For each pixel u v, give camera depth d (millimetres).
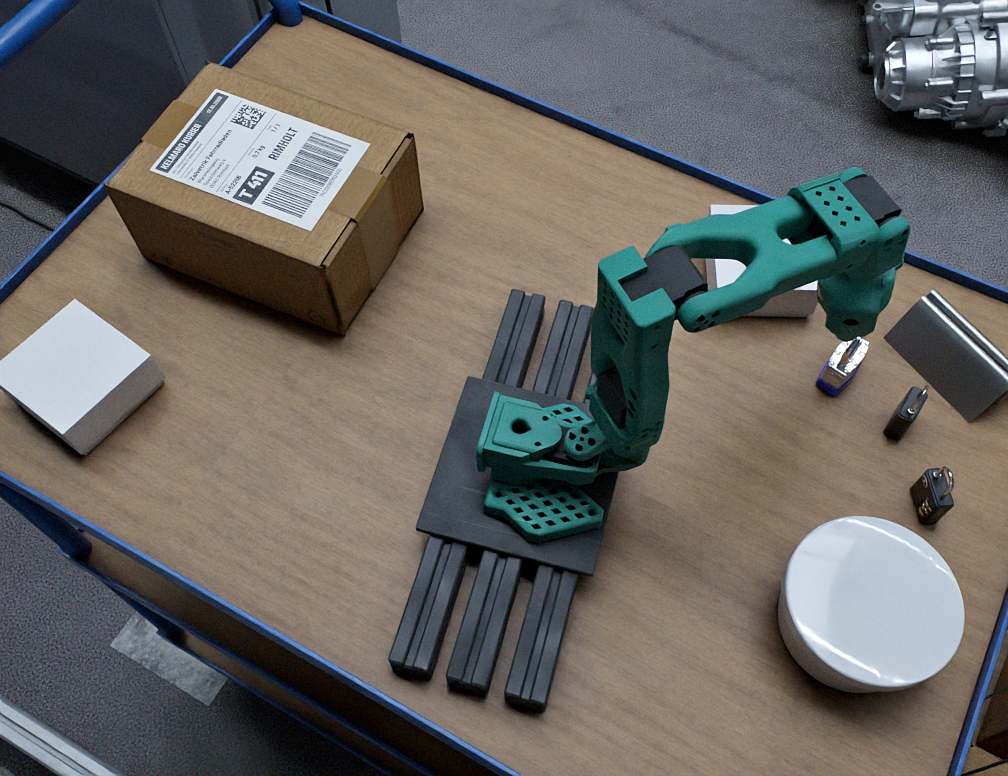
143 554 749
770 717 705
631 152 960
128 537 768
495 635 702
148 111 1605
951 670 722
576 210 926
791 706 709
